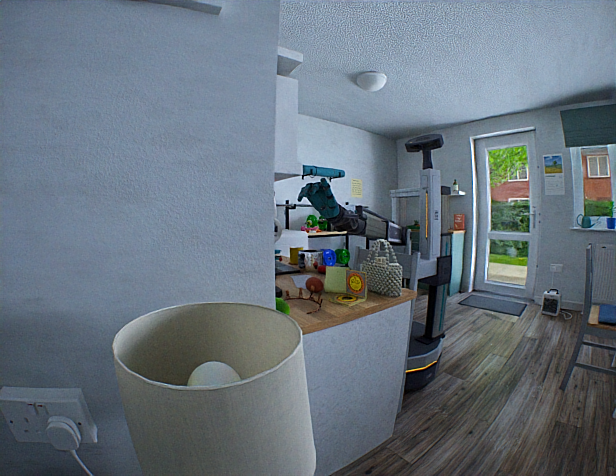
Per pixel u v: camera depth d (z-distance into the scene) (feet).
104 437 0.825
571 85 4.929
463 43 4.740
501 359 4.648
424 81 6.915
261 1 1.272
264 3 1.284
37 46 0.649
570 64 4.042
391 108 9.265
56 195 0.801
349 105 9.212
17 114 0.653
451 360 5.063
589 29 2.602
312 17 4.483
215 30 1.144
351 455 2.627
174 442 0.438
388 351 2.845
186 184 1.123
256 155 1.308
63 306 0.808
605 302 4.892
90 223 0.891
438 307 4.652
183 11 1.037
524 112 7.699
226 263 1.234
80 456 0.717
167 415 0.443
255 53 1.277
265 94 1.322
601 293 5.071
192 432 0.445
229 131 1.225
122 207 0.969
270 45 1.323
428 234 4.479
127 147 0.969
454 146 10.598
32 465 0.523
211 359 1.042
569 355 3.872
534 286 7.963
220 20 1.152
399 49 5.447
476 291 9.977
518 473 1.707
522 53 4.435
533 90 6.000
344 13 4.322
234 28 1.200
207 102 1.156
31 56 0.642
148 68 0.985
